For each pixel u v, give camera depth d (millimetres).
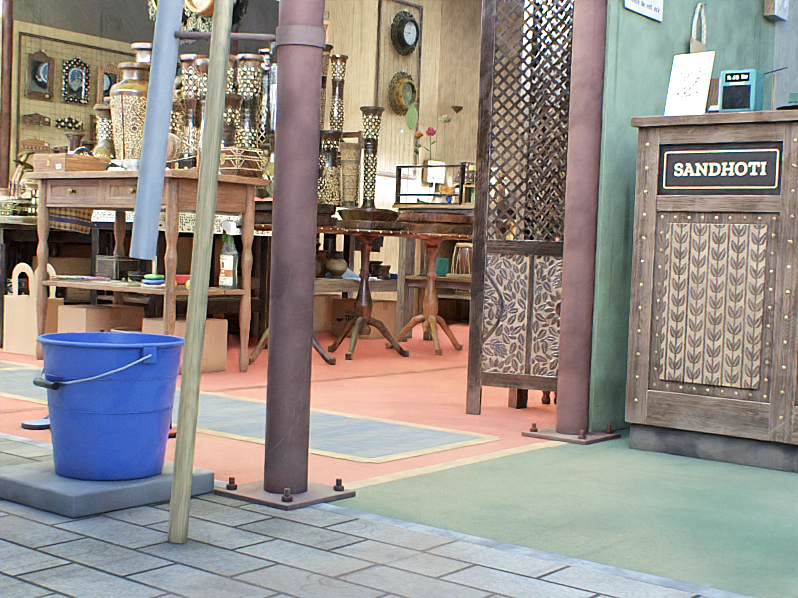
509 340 3537
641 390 3011
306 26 2230
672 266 2957
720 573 1856
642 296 3006
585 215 3142
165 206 4217
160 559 1813
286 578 1735
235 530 2015
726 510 2330
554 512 2253
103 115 5953
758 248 2819
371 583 1726
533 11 3484
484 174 3545
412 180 7994
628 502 2371
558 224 3601
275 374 2269
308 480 2475
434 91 8134
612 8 3196
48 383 2150
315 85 2254
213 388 3982
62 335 2321
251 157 4447
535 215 3690
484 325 3564
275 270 2266
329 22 6978
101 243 5276
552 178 3478
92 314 4645
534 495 2405
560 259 3475
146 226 2257
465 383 4423
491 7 3523
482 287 3558
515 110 8964
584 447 3036
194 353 1915
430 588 1712
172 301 4206
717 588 1770
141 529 1997
